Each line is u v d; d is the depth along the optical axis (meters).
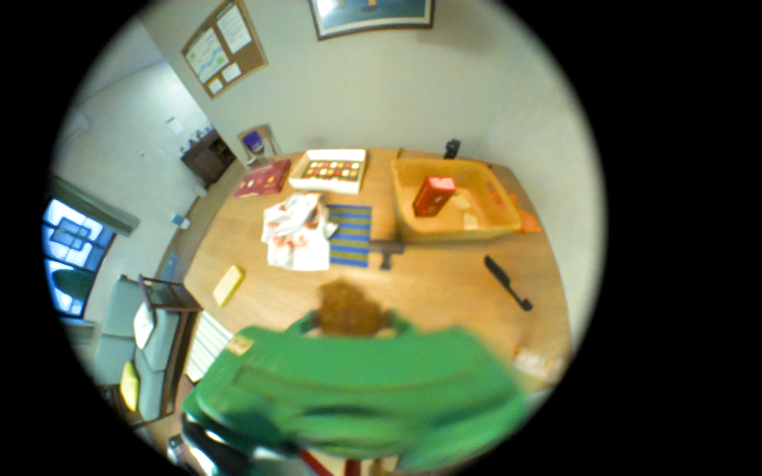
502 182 0.297
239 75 0.620
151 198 1.395
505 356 0.106
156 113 1.111
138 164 1.100
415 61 0.413
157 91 0.971
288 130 1.038
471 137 0.619
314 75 0.619
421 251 0.286
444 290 0.228
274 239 0.346
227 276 0.349
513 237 0.214
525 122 0.254
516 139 0.334
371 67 0.515
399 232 0.324
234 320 0.296
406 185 0.380
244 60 0.529
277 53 0.506
